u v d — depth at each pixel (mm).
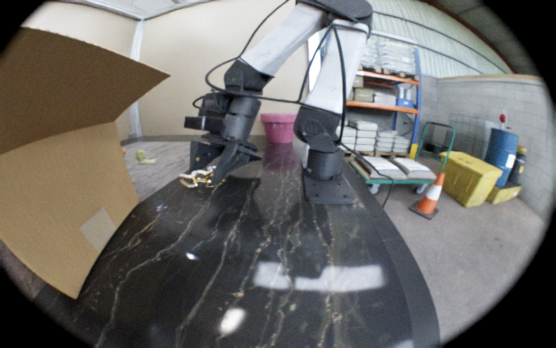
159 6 658
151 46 670
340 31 185
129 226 166
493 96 1225
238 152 294
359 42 184
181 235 165
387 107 2681
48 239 51
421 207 1228
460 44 2139
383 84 3268
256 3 521
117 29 466
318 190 256
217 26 602
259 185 296
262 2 515
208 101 350
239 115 314
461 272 403
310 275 115
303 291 98
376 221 186
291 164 402
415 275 88
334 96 238
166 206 221
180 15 573
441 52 2600
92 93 83
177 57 693
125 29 516
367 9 133
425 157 3072
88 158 127
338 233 170
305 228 183
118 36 506
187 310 72
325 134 251
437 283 433
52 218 65
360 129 2878
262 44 250
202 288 99
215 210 220
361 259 126
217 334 52
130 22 512
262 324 65
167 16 574
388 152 3026
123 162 194
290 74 677
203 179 303
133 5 454
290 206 231
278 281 111
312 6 173
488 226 661
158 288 89
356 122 2970
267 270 124
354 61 204
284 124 589
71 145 102
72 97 66
